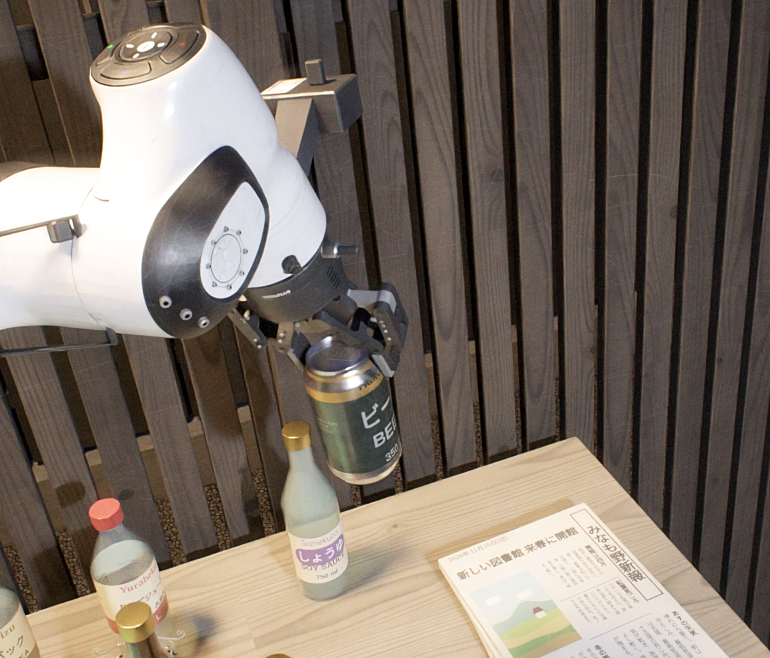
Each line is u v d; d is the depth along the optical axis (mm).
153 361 1153
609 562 1137
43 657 1135
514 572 1138
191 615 1167
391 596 1162
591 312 1353
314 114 736
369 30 1064
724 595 1767
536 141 1199
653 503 1578
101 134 1015
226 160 562
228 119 572
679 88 1237
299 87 751
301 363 826
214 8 975
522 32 1128
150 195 535
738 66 1254
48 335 2984
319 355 817
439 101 1131
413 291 1236
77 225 537
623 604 1083
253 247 581
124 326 559
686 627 1048
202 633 1142
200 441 3285
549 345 1353
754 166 1335
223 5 977
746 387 1533
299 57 1051
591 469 1319
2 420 1120
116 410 1165
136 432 3243
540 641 1051
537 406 1396
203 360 1175
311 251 672
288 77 2883
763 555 1744
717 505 1634
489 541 1184
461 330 1289
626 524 1225
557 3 1136
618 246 1317
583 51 1166
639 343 1426
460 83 1142
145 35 571
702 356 1464
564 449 1359
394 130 1128
